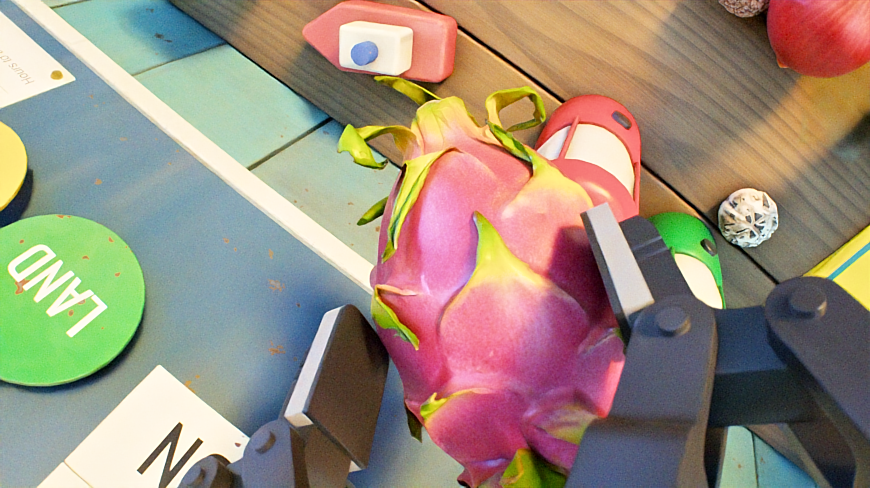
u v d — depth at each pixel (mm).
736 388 60
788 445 434
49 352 162
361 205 381
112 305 190
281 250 293
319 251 304
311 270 295
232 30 420
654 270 83
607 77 330
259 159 358
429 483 240
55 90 272
